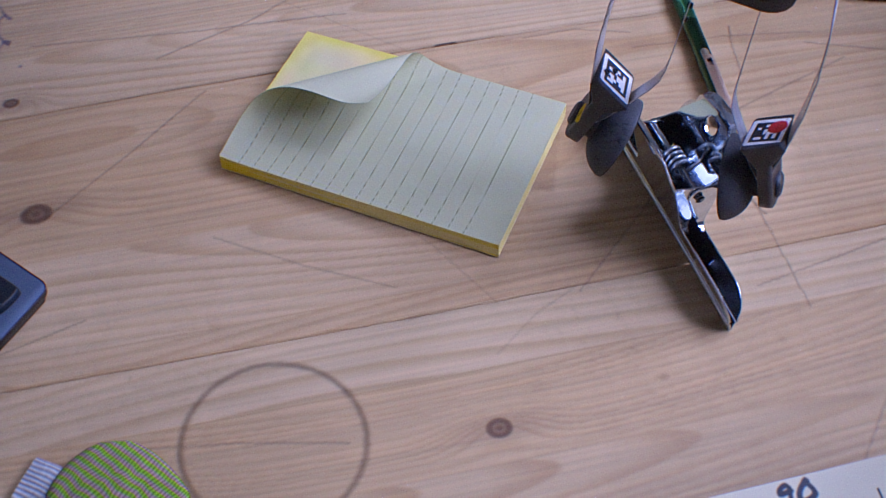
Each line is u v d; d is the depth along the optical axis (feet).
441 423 1.761
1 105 2.157
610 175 2.053
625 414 1.769
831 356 1.828
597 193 2.029
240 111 2.145
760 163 1.694
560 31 2.271
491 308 1.885
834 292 1.902
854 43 2.259
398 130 2.071
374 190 1.989
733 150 1.750
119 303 1.891
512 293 1.904
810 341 1.845
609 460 1.723
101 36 2.267
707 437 1.745
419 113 2.095
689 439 1.743
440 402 1.783
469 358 1.830
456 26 2.277
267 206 2.011
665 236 1.973
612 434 1.749
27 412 1.767
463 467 1.717
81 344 1.843
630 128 1.764
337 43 2.206
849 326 1.862
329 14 2.299
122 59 2.227
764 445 1.735
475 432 1.752
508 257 1.947
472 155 2.035
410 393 1.792
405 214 1.958
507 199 1.976
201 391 1.793
